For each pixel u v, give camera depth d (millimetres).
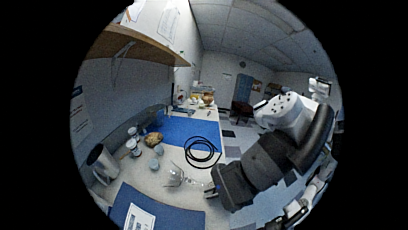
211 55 2275
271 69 2125
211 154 320
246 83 2358
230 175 107
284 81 1704
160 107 461
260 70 2305
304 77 705
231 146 1512
